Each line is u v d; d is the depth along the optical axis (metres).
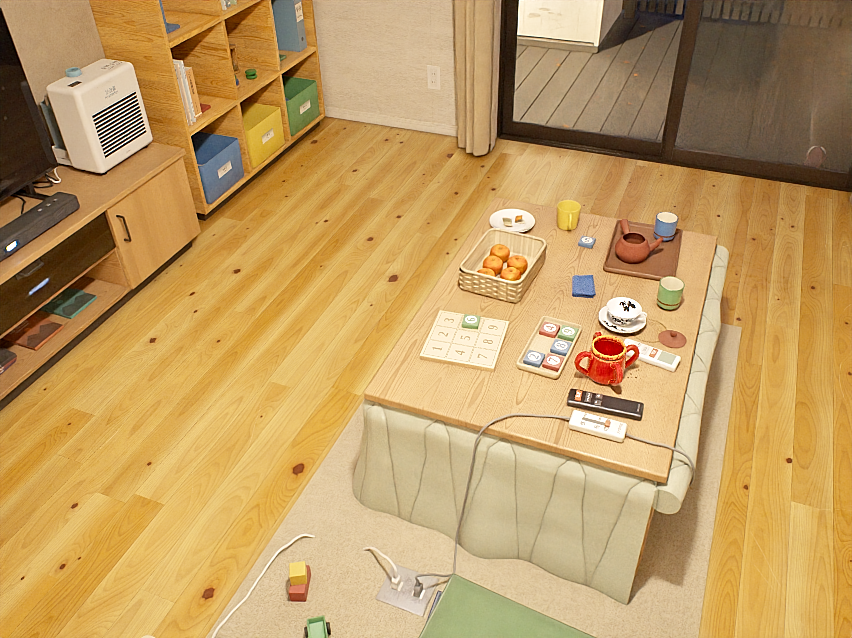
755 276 2.939
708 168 3.619
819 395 2.428
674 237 2.413
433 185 3.573
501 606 1.758
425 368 1.972
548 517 1.864
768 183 3.502
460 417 1.832
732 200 3.391
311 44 3.859
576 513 1.827
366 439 2.006
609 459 1.718
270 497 2.170
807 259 3.018
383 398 1.894
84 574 1.990
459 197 3.479
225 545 2.048
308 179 3.653
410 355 2.014
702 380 1.973
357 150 3.882
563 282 2.251
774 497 2.122
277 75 3.595
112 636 1.853
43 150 2.641
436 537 2.044
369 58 3.913
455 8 3.411
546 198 3.450
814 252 3.055
